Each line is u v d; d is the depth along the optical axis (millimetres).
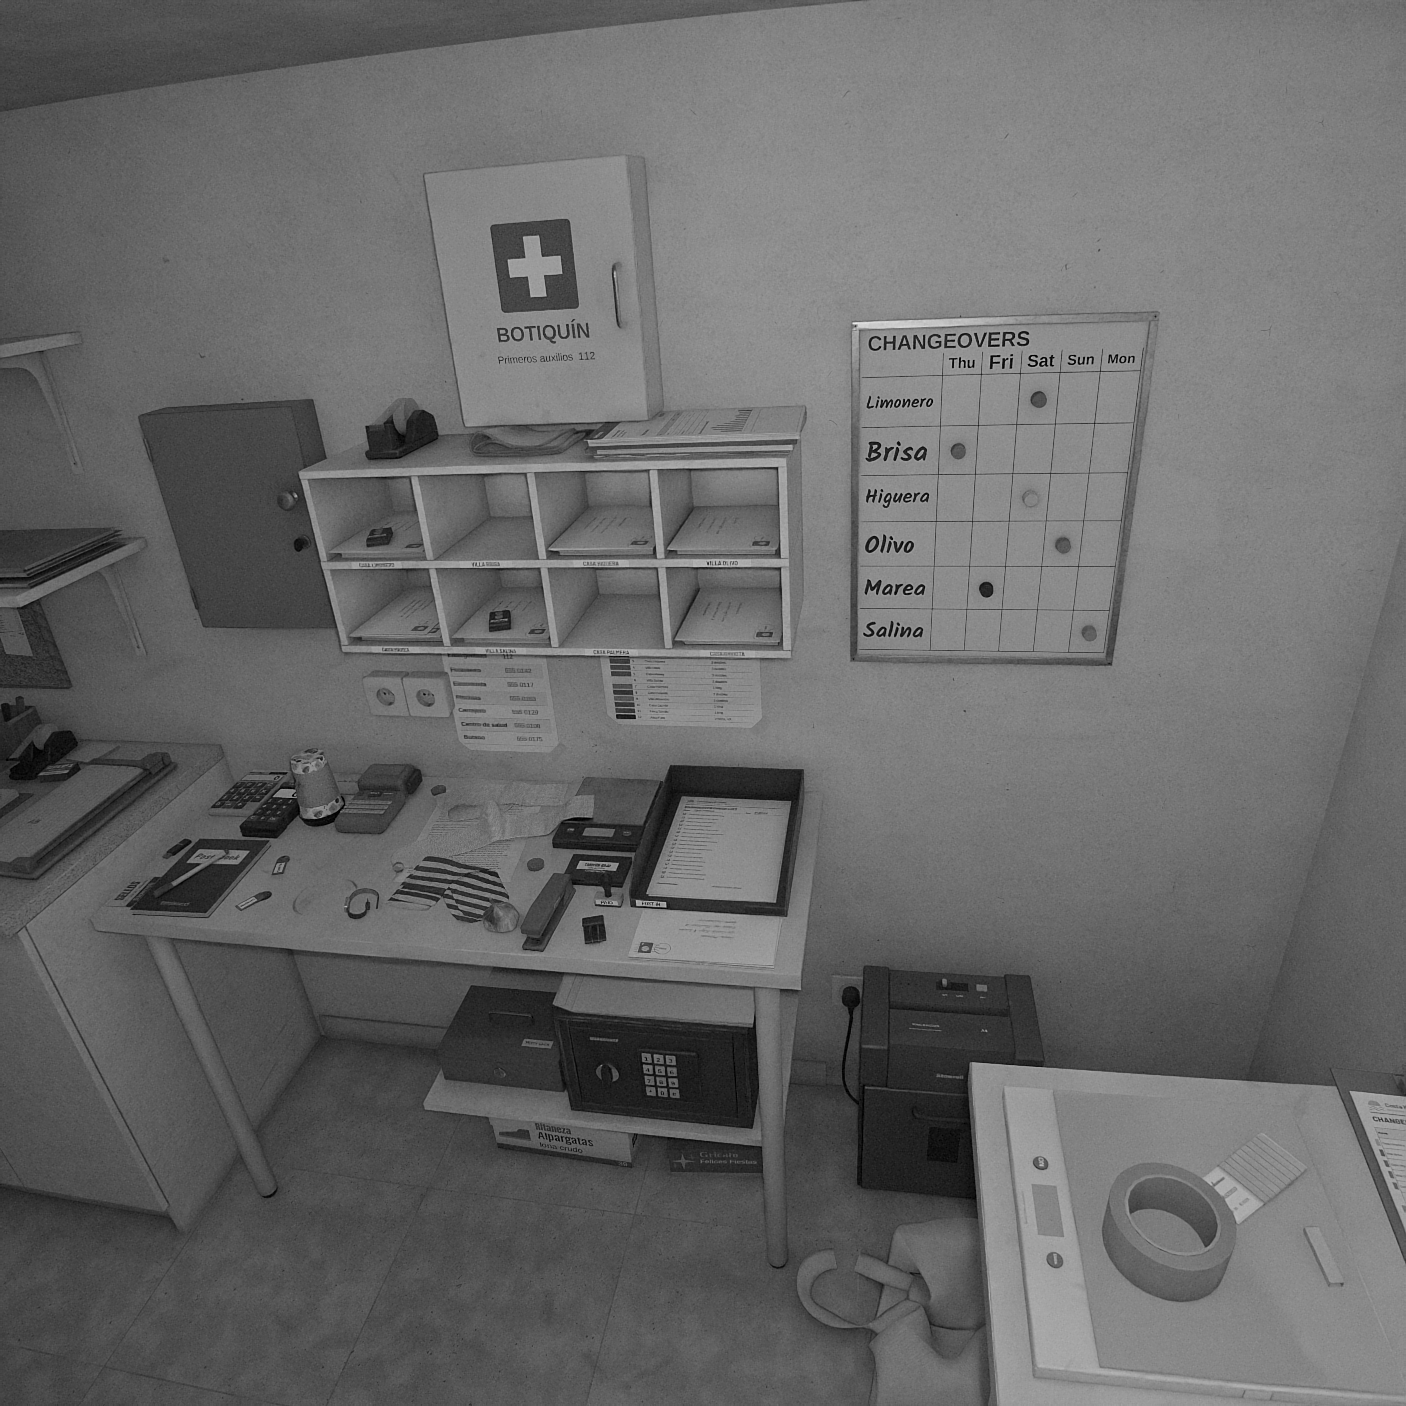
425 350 1548
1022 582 1550
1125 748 1666
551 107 1352
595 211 1306
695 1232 1865
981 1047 1712
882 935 1948
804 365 1461
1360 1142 952
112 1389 1633
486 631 1524
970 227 1335
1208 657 1565
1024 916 1867
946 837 1813
